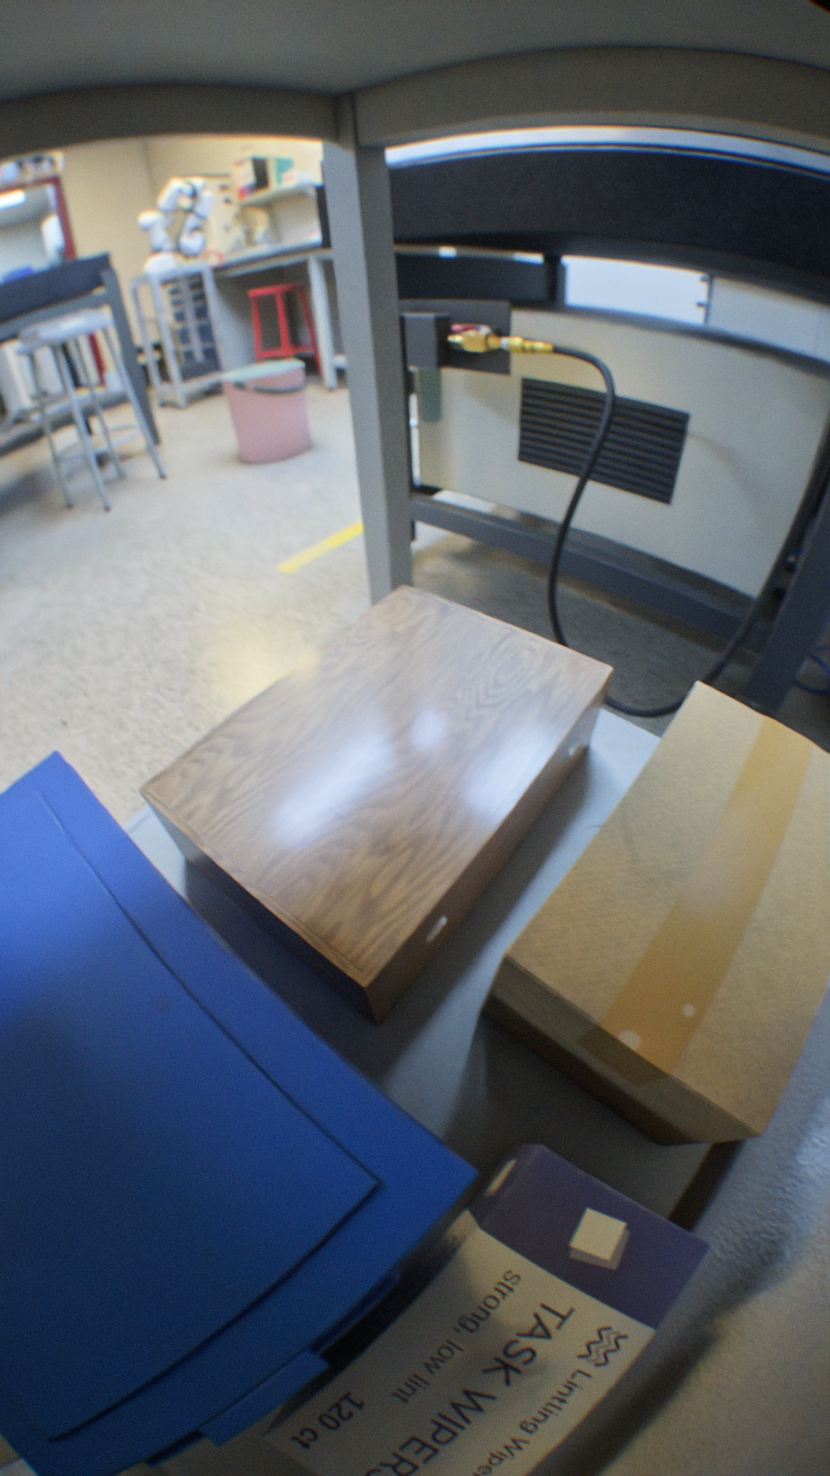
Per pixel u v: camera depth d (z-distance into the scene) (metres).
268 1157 0.188
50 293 1.380
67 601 1.260
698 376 0.591
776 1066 0.212
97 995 0.239
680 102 0.144
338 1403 0.149
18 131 0.144
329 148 0.301
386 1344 0.174
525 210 0.485
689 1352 0.174
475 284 0.887
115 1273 0.149
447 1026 0.379
